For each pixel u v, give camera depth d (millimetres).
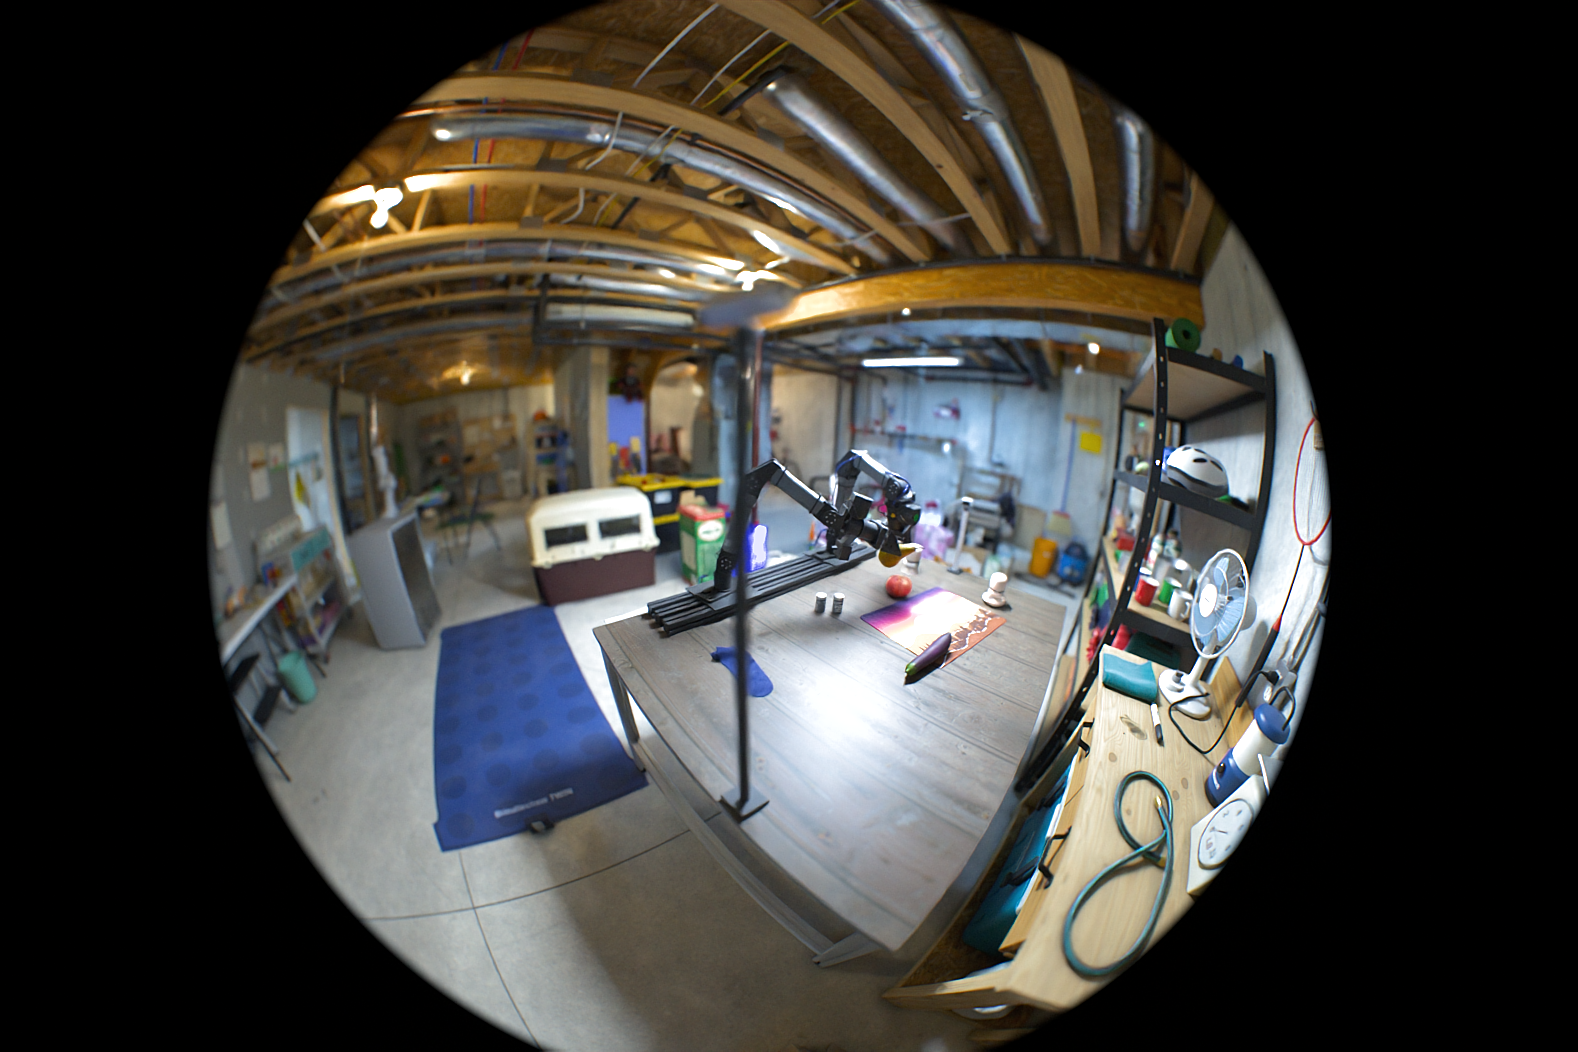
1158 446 538
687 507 2750
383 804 521
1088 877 173
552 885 603
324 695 770
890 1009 268
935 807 455
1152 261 660
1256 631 227
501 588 2538
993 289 1281
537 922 445
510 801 864
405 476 4408
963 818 420
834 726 675
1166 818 165
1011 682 751
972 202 803
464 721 1151
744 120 588
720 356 4028
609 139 553
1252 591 281
